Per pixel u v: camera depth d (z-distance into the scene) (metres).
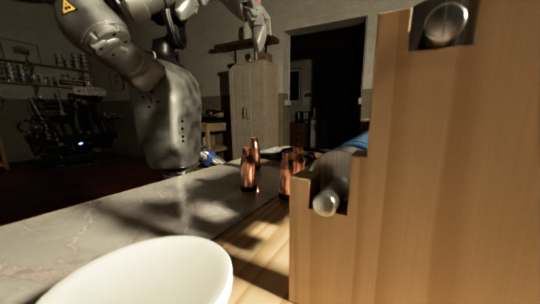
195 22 3.648
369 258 0.124
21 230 0.246
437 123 0.098
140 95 0.543
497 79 0.087
